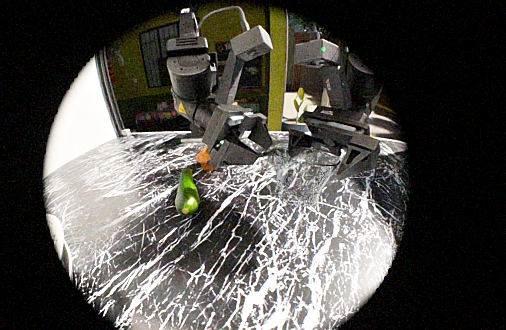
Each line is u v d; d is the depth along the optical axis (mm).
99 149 807
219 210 355
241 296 207
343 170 198
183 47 189
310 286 208
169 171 527
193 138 765
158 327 175
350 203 343
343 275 214
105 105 878
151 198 407
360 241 258
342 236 272
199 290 216
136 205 386
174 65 188
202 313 190
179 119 3770
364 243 253
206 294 211
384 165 479
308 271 227
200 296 209
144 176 509
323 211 330
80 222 340
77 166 635
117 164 610
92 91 775
